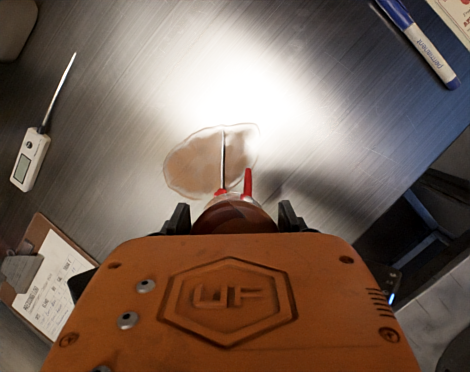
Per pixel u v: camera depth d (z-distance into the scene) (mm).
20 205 410
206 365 58
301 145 338
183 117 349
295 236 116
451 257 408
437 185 577
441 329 408
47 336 458
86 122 367
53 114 371
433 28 289
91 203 390
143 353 61
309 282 87
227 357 60
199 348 63
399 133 319
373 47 304
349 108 322
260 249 107
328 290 83
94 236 401
